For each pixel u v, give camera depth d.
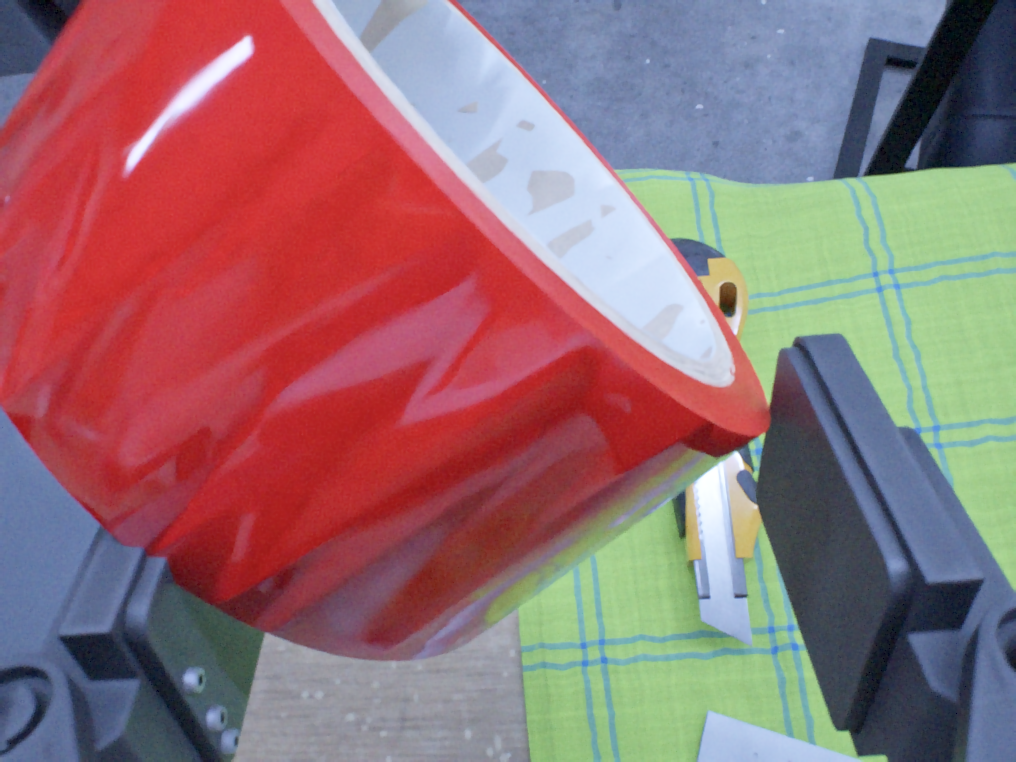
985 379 0.352
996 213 0.379
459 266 0.066
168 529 0.081
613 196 0.144
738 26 1.580
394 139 0.063
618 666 0.327
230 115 0.068
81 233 0.076
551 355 0.070
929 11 1.543
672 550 0.342
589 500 0.086
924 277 0.374
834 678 0.092
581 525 0.090
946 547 0.074
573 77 1.578
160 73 0.071
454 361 0.070
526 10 1.654
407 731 0.329
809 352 0.098
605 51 1.593
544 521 0.086
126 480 0.080
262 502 0.079
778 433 0.106
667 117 1.519
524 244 0.072
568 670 0.329
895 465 0.083
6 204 0.083
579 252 0.147
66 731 0.070
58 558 0.368
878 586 0.078
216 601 0.086
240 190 0.068
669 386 0.078
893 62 1.497
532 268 0.069
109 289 0.075
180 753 0.087
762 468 0.115
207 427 0.076
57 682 0.074
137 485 0.080
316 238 0.067
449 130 0.146
